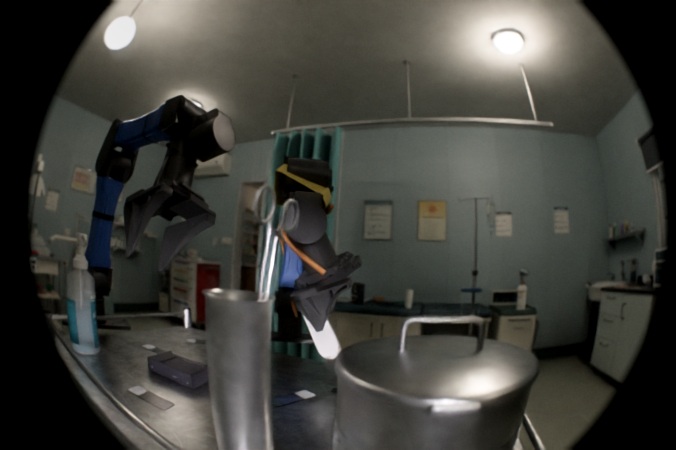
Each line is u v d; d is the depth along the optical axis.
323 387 0.424
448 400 0.127
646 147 1.462
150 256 3.826
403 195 3.237
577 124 2.455
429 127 3.270
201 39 1.767
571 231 2.583
